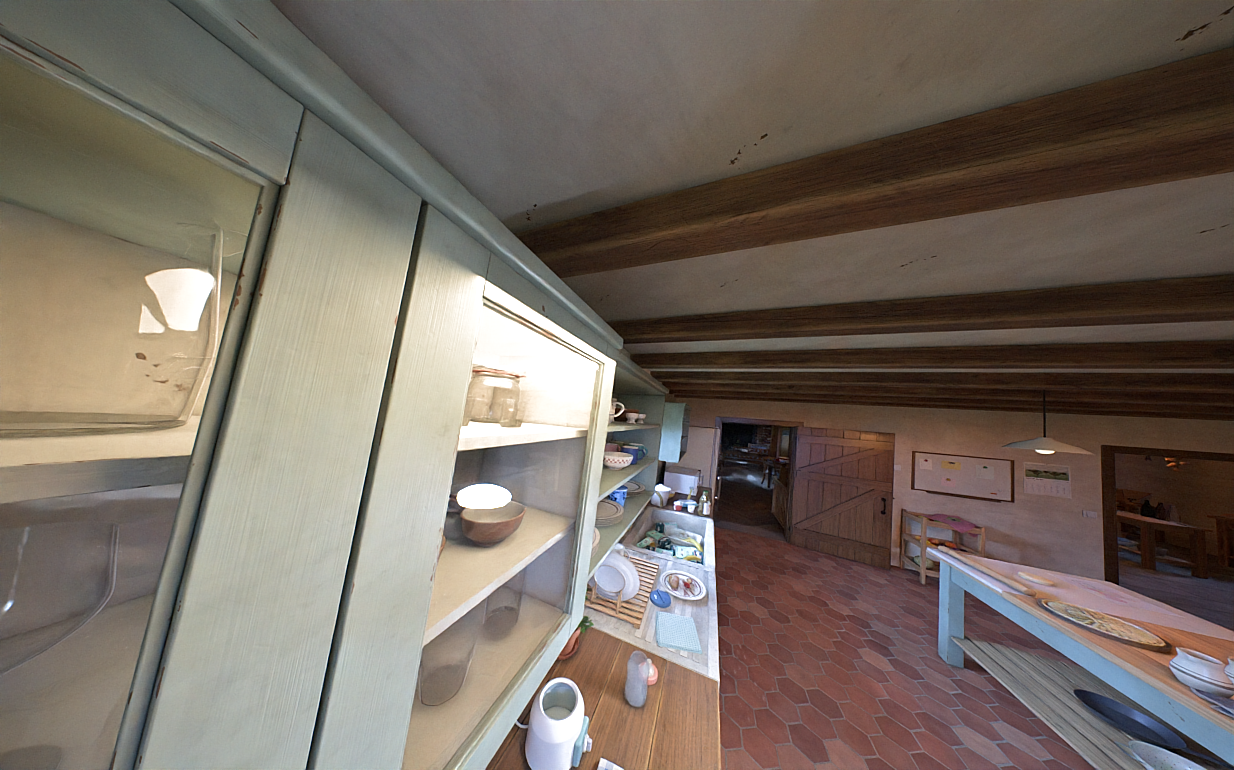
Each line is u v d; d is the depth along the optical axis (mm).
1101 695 1317
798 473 3270
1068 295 643
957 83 295
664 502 2310
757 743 1184
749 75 301
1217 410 1835
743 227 430
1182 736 1185
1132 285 608
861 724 1293
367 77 329
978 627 2028
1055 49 264
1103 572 2374
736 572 2534
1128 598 1395
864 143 357
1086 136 280
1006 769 1157
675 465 3273
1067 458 2534
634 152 398
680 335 1003
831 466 3137
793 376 1855
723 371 2045
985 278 641
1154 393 1607
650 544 1840
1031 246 527
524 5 261
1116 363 953
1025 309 667
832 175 367
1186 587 2891
